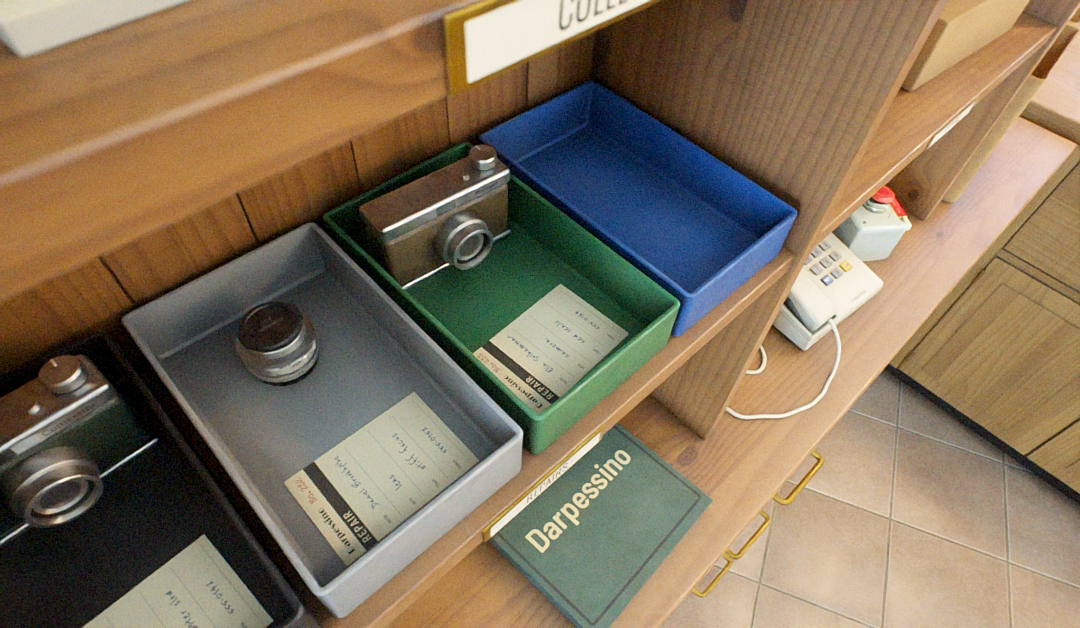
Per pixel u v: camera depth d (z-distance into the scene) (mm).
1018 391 1710
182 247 424
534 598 704
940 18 669
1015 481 1855
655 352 480
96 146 109
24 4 119
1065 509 1815
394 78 144
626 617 699
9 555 366
